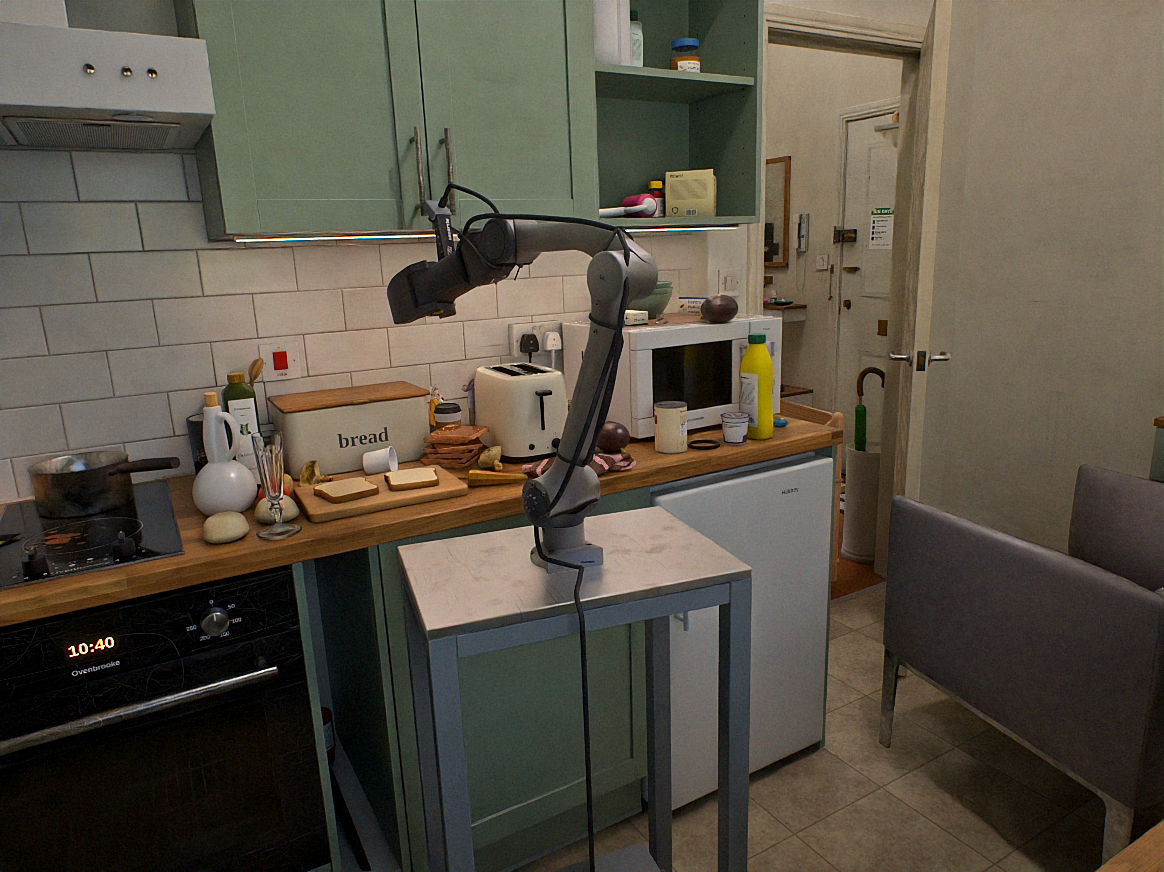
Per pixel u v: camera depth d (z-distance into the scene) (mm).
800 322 4748
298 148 1469
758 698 1969
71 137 1407
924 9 2656
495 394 1743
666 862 1568
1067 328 2689
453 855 1073
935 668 1914
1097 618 1490
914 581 1948
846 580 3222
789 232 4715
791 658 2004
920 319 2224
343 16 1466
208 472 1437
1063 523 2801
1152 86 2369
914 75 2773
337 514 1409
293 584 1316
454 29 1573
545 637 1051
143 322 1659
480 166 1653
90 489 1464
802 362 4783
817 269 4570
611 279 979
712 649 1854
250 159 1425
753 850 1807
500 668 1592
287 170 1467
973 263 2947
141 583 1200
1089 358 2641
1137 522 1980
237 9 1378
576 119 1736
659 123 2193
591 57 1748
